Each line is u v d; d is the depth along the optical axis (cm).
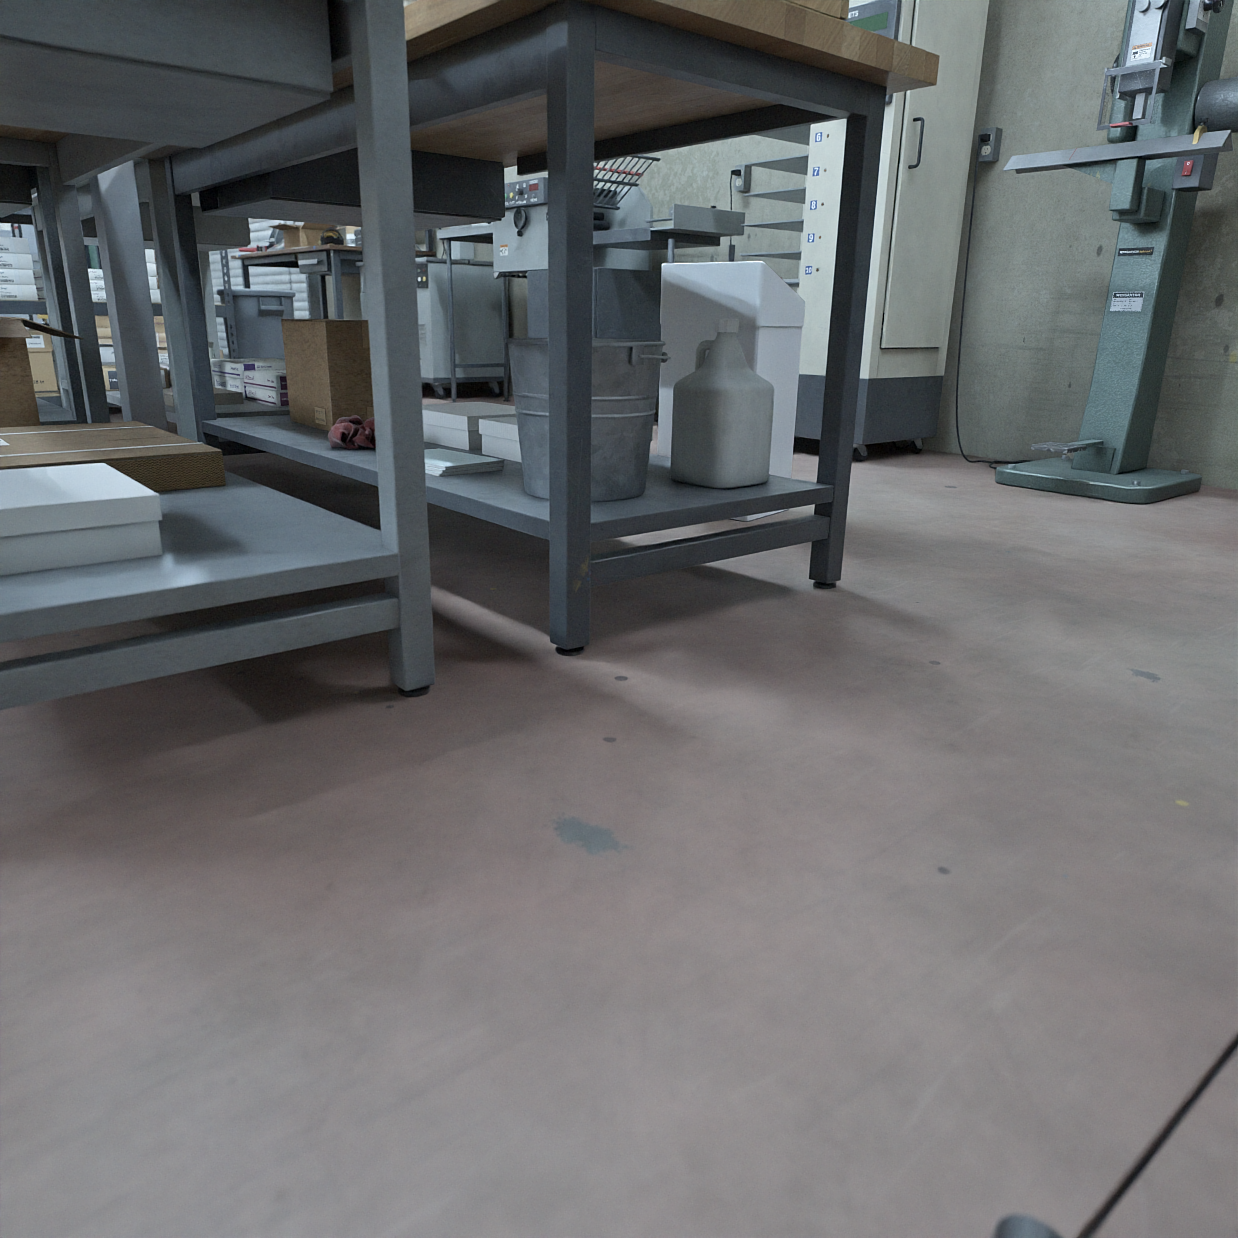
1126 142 261.2
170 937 75.6
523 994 70.0
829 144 320.2
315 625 112.7
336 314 607.7
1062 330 329.1
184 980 70.8
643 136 193.8
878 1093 61.6
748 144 418.7
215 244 366.7
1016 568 195.5
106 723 114.6
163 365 374.8
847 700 125.5
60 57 91.8
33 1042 64.6
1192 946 76.8
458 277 548.5
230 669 132.6
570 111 117.2
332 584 112.5
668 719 118.6
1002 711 122.9
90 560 109.1
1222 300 290.6
